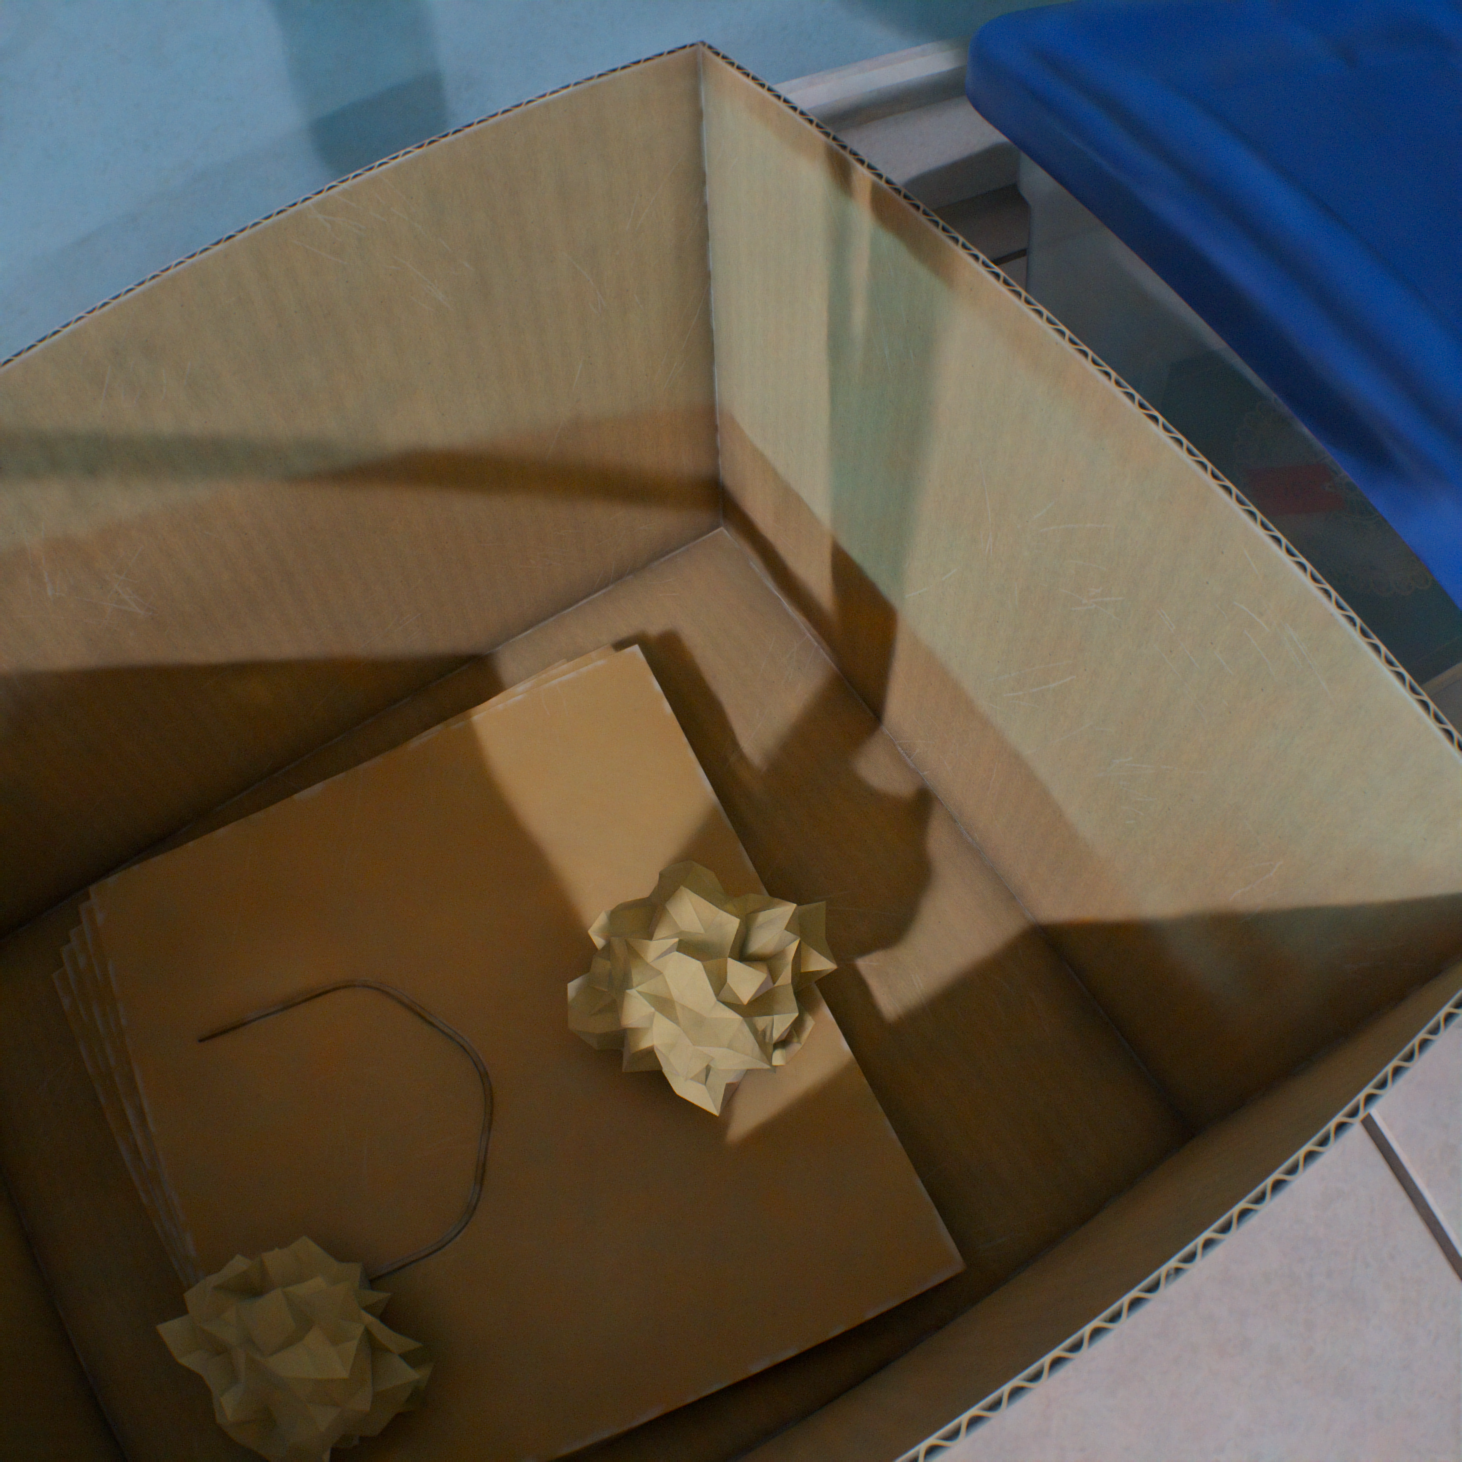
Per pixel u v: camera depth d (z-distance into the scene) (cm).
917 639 41.6
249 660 42.6
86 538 33.8
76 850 44.1
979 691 39.4
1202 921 33.5
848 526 41.8
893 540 39.3
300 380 34.6
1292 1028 31.5
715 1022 36.1
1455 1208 38.8
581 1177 39.0
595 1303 37.0
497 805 45.4
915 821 46.8
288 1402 30.5
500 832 44.9
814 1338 36.4
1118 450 26.8
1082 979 43.3
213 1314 31.9
